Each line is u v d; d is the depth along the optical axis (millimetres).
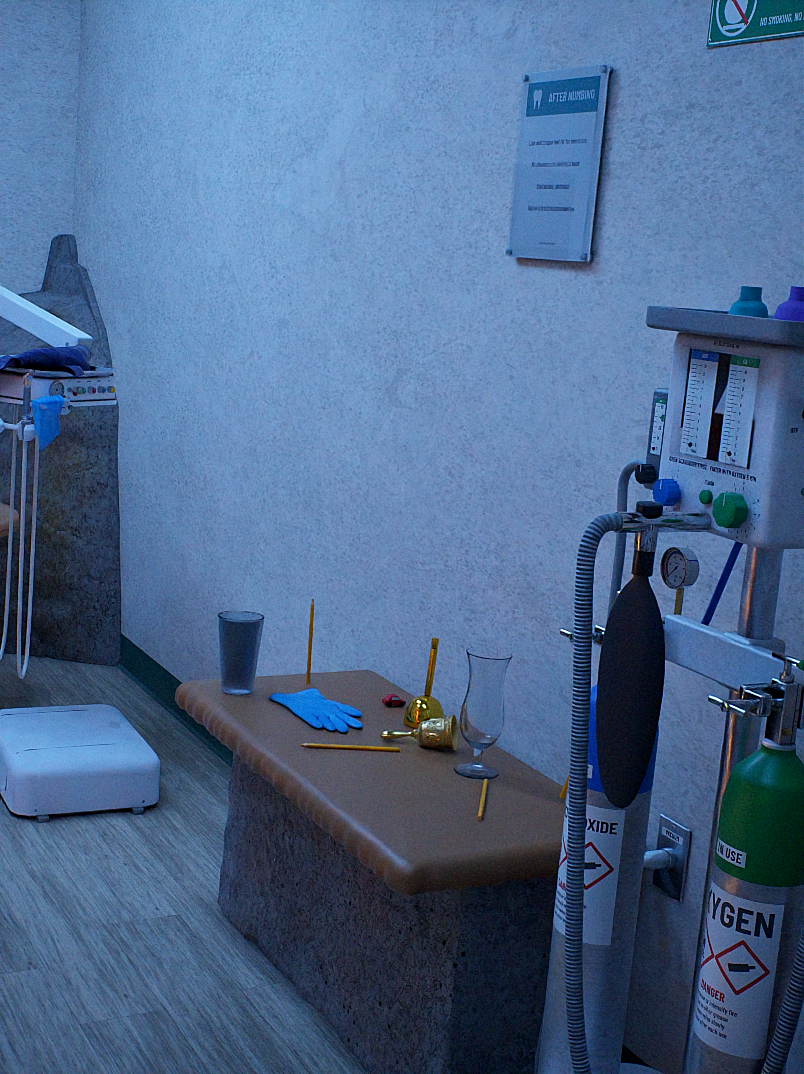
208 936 2951
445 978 2308
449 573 2941
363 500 3260
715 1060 1764
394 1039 2440
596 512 2511
